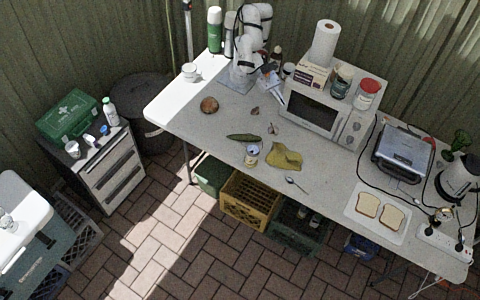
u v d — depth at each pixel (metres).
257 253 2.024
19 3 1.349
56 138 1.605
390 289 1.886
